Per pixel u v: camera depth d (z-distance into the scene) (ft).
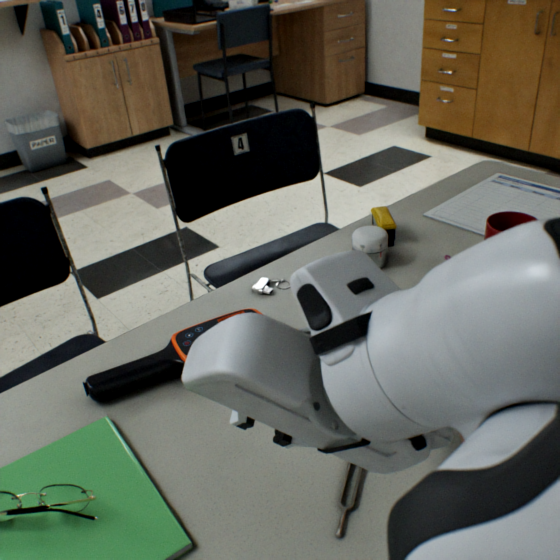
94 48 12.065
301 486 2.115
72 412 2.527
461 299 0.956
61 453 2.291
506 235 0.961
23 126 11.696
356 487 2.071
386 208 3.623
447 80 11.070
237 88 15.480
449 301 0.976
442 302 0.989
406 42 13.834
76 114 12.176
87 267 8.638
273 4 13.517
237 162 5.452
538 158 10.501
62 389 2.659
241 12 11.820
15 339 7.228
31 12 11.764
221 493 2.114
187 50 13.595
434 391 1.048
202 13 12.657
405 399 1.085
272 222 9.452
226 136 5.314
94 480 2.167
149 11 13.248
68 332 7.271
